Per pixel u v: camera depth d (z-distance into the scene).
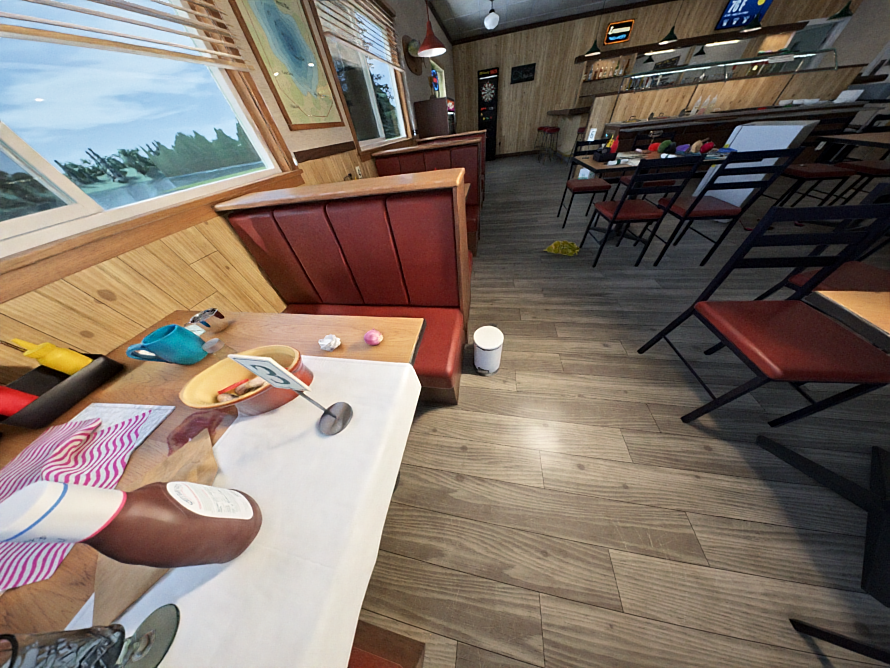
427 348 0.905
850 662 0.508
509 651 0.601
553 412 1.077
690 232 2.229
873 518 0.660
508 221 3.027
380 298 1.113
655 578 0.663
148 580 0.277
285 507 0.326
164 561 0.210
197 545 0.229
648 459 0.890
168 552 0.211
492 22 4.051
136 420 0.466
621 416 1.024
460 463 0.964
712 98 3.245
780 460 0.827
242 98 1.061
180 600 0.264
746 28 3.783
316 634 0.235
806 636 0.547
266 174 1.212
